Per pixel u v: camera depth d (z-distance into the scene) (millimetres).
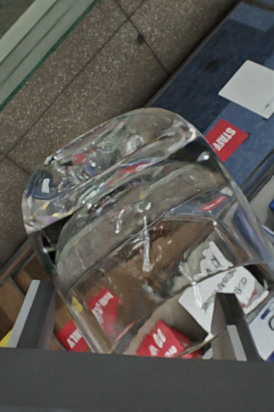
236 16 1815
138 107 1917
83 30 1618
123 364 144
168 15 1782
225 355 184
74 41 1619
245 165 1530
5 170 1713
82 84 1720
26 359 143
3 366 140
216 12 1903
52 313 207
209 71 1763
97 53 1692
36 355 145
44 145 1755
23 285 1805
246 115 1607
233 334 180
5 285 1825
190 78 1791
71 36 1604
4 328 1741
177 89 1798
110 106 1837
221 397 135
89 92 1753
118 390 135
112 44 1708
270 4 1762
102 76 1751
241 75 1685
